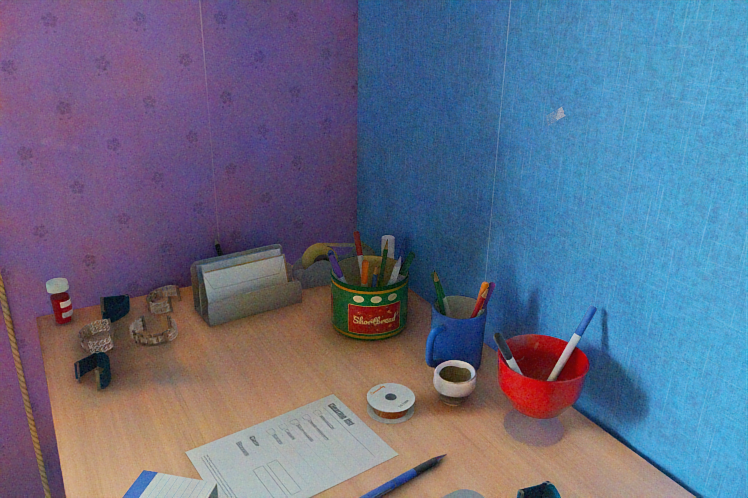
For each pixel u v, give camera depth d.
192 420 0.832
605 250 0.793
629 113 0.728
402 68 1.119
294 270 1.217
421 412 0.855
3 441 1.163
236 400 0.873
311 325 1.066
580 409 0.881
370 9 1.177
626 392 0.804
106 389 0.892
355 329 1.017
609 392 0.829
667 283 0.723
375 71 1.200
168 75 1.089
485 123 0.950
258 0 1.120
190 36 1.085
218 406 0.860
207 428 0.818
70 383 0.904
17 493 1.210
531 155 0.878
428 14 1.026
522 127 0.883
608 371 0.824
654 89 0.695
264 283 1.114
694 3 0.639
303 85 1.214
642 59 0.701
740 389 0.668
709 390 0.700
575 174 0.814
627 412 0.808
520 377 0.754
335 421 0.833
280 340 1.020
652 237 0.730
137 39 1.046
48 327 1.046
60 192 1.068
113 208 1.119
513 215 0.932
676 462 0.756
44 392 1.170
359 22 1.220
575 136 0.803
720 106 0.634
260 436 0.803
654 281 0.738
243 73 1.150
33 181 1.042
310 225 1.325
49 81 1.005
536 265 0.907
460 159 1.019
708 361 0.695
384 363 0.963
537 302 0.919
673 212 0.701
